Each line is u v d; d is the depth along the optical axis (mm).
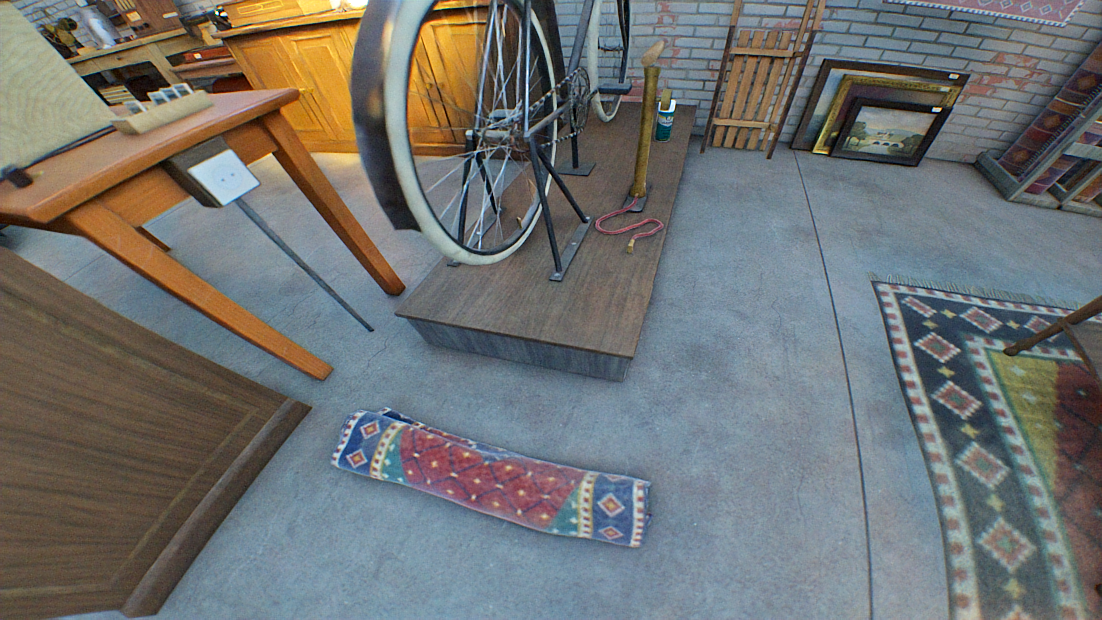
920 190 1495
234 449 724
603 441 807
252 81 1758
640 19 1545
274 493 746
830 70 1507
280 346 805
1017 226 1292
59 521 439
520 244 975
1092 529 577
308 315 1131
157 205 532
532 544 667
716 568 620
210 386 656
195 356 620
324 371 947
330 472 778
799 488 709
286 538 680
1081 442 702
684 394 878
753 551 635
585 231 1047
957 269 1134
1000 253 1182
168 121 559
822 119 1673
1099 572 524
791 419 816
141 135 523
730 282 1140
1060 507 616
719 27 1497
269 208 1652
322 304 1163
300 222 1538
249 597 601
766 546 639
